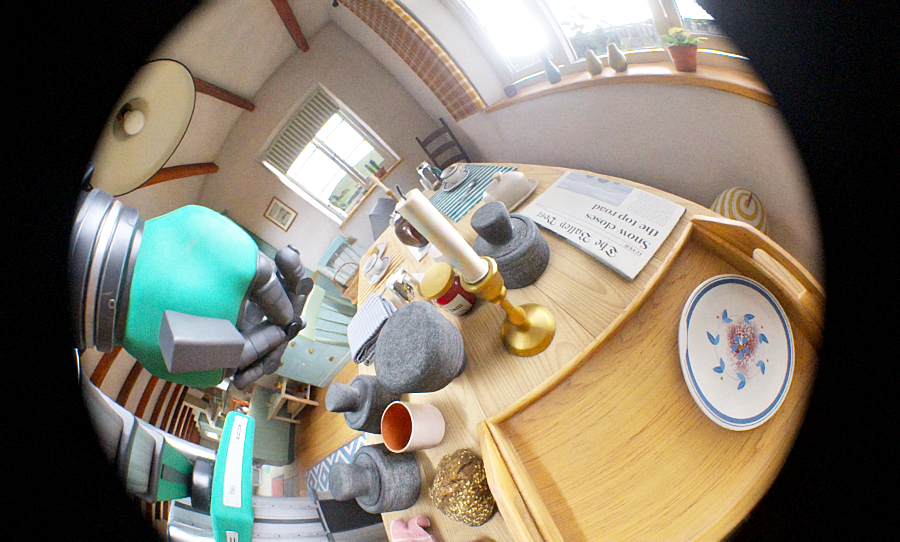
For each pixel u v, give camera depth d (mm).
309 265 1773
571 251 291
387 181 1630
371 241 1915
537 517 110
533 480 155
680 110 165
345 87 988
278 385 2047
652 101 220
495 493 129
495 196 424
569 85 388
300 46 550
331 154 1453
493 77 717
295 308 106
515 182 407
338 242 1699
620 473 103
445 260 429
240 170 980
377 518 382
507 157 1159
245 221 1236
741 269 76
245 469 184
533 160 972
